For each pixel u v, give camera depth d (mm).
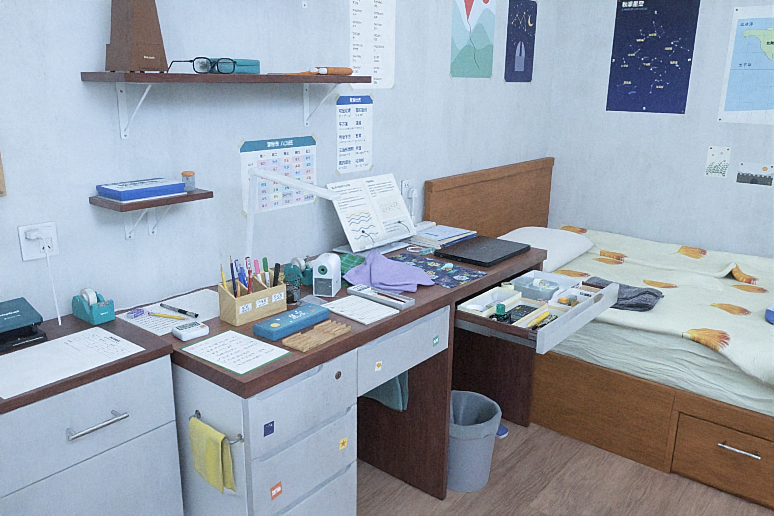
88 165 1617
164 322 1656
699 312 2364
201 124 1852
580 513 2089
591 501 2150
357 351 1633
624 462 2371
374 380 1710
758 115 2950
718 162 3096
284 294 1745
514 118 3290
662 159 3259
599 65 3366
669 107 3187
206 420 1488
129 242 1744
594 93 3412
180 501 1563
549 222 3730
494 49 3018
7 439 1211
